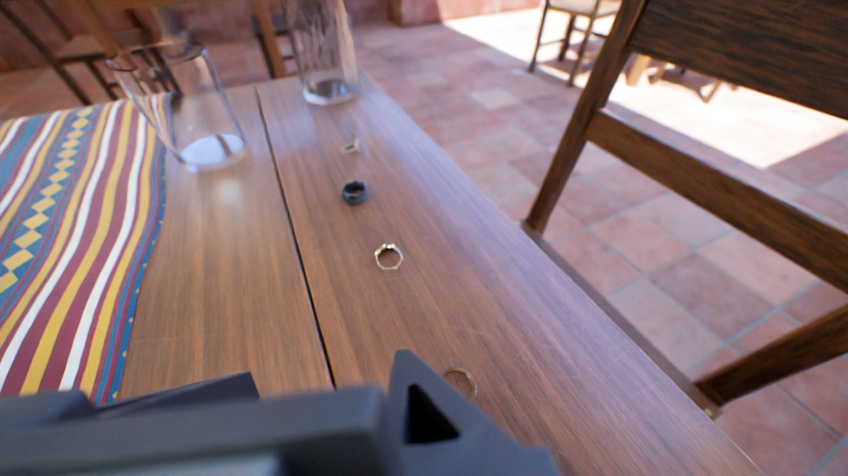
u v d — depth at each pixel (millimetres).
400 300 202
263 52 1880
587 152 1671
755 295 1045
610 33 423
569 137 523
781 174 1505
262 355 179
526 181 1505
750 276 1099
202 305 203
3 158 332
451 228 247
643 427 151
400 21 3496
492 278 213
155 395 77
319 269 221
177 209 270
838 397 827
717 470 139
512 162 1620
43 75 2666
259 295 207
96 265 226
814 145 1676
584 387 164
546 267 219
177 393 71
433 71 2561
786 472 721
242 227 253
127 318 196
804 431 775
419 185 287
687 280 1093
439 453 56
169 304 204
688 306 1022
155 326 193
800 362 335
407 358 87
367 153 326
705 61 348
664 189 1442
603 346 179
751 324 977
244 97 433
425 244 236
